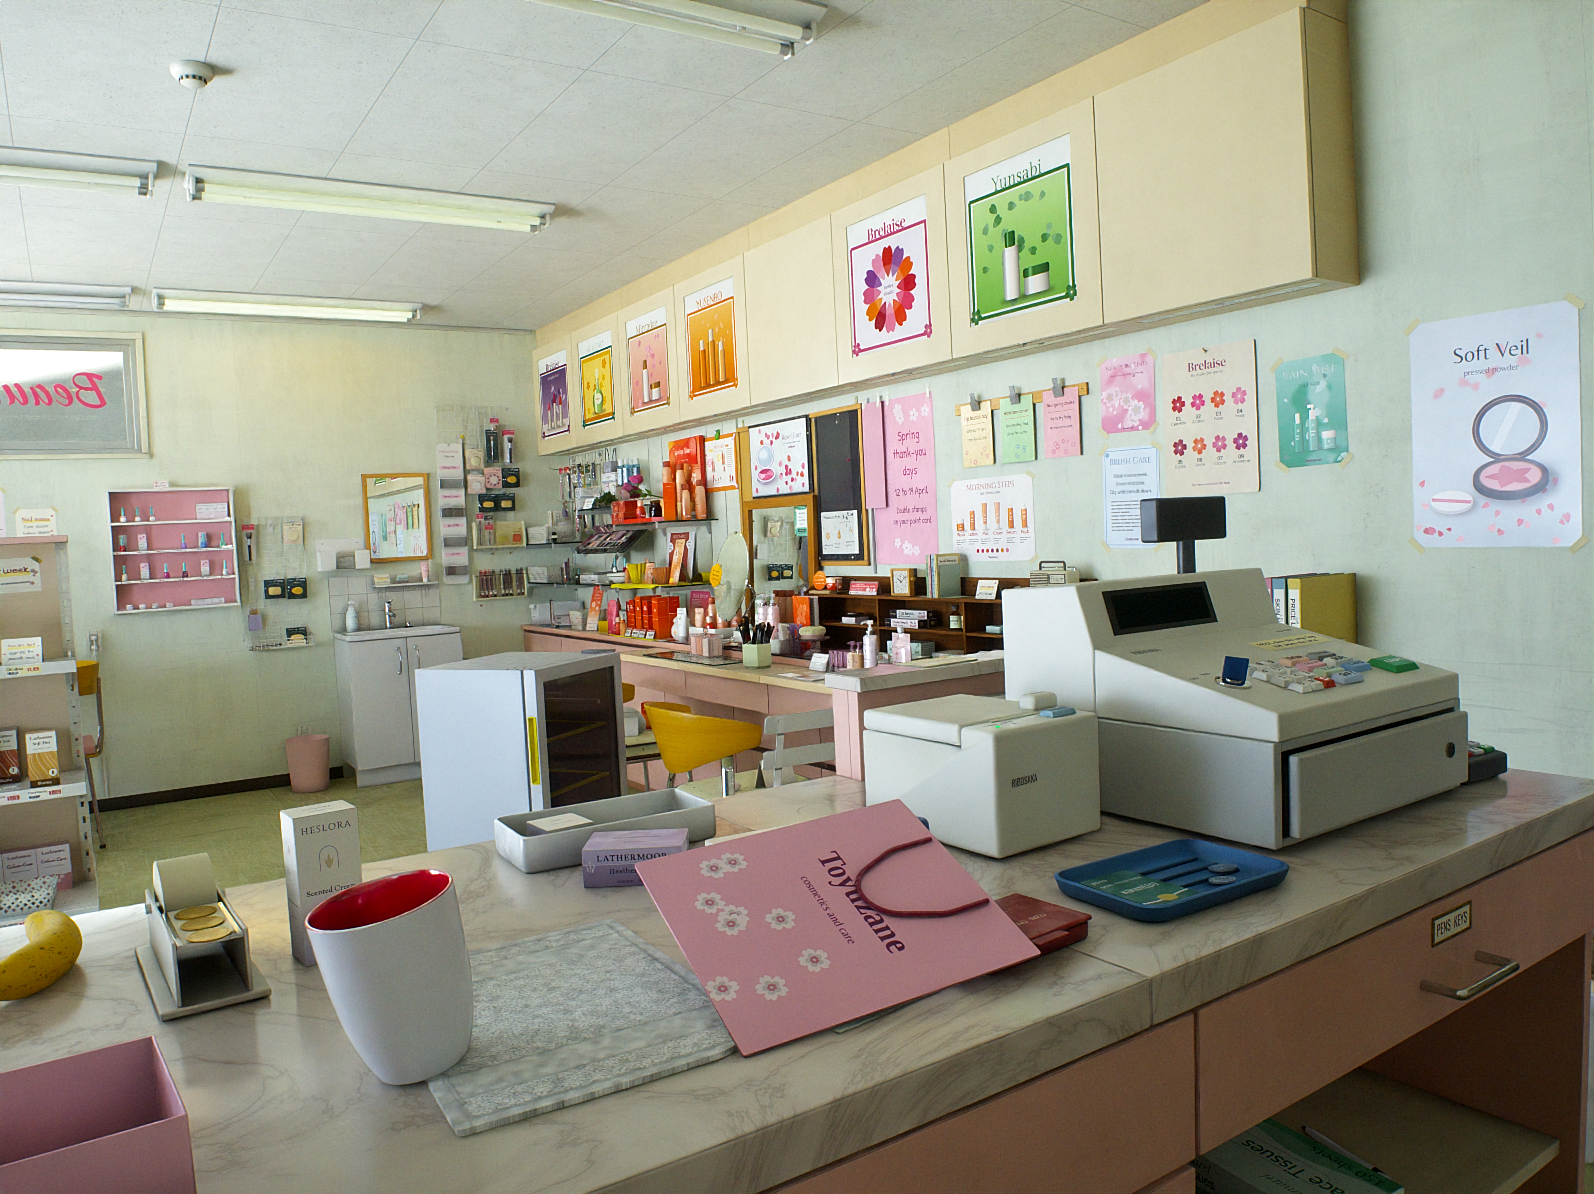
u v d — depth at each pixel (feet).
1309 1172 3.545
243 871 14.298
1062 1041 2.254
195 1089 2.062
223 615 19.030
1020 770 3.306
